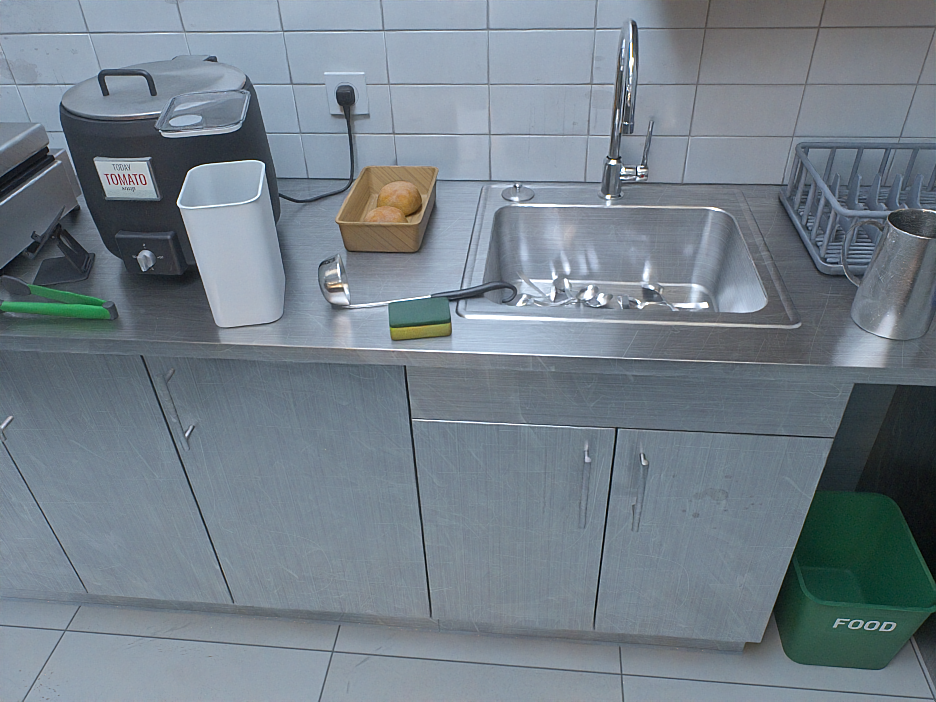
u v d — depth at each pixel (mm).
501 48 1424
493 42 1419
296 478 1364
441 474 1318
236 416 1284
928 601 1501
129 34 1481
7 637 1758
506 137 1529
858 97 1411
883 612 1474
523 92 1470
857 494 1695
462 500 1354
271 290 1148
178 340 1146
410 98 1501
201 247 1079
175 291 1264
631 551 1391
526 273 1572
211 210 1046
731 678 1621
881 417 1871
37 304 1196
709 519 1317
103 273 1322
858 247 1268
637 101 1458
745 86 1420
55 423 1342
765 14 1342
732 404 1156
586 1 1360
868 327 1102
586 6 1365
